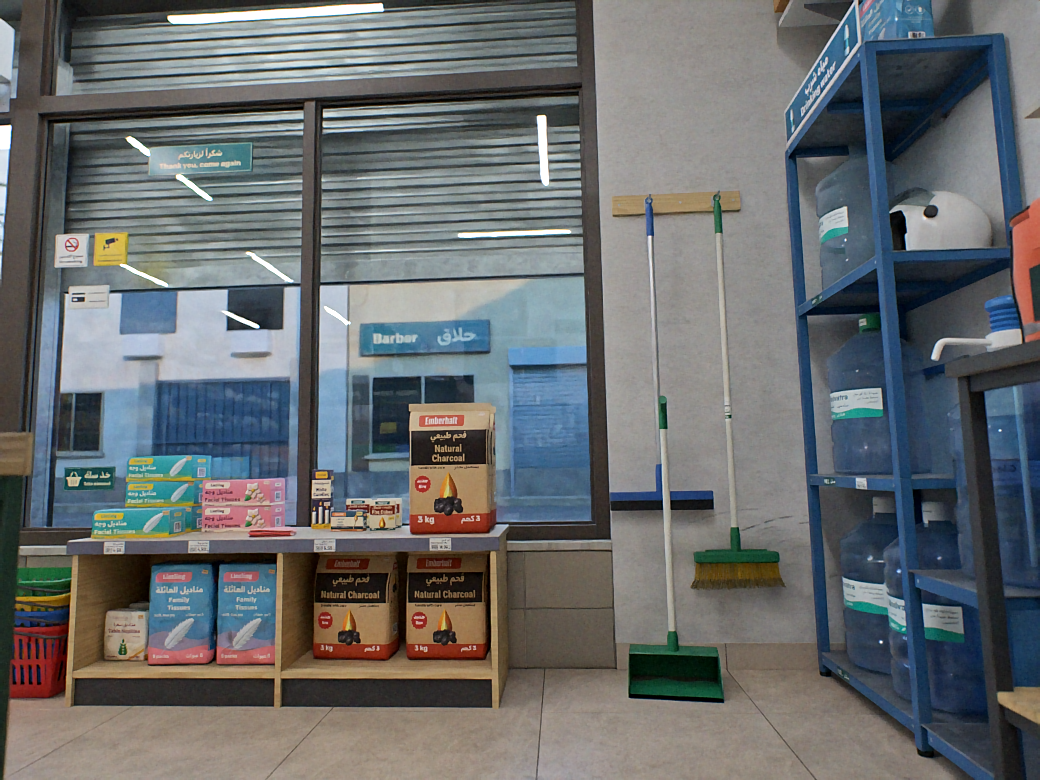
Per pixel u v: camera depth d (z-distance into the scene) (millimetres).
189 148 2708
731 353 2386
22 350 2616
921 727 1579
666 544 2177
